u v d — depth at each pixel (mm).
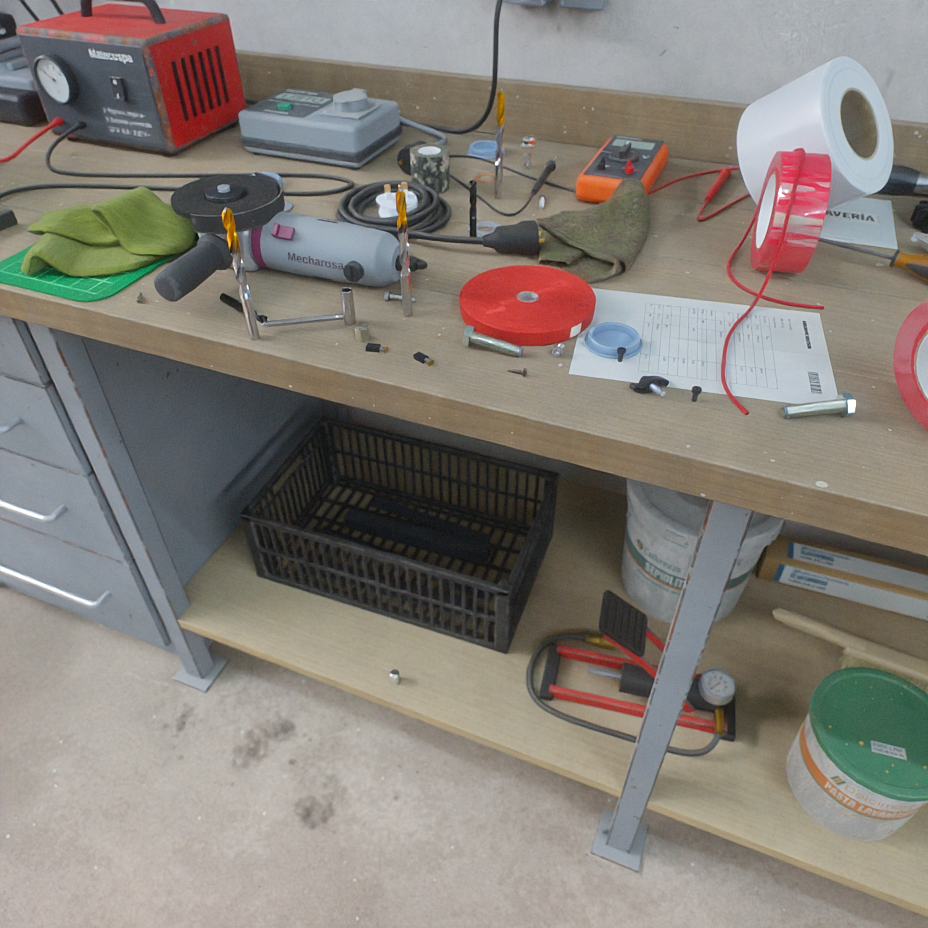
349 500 1552
